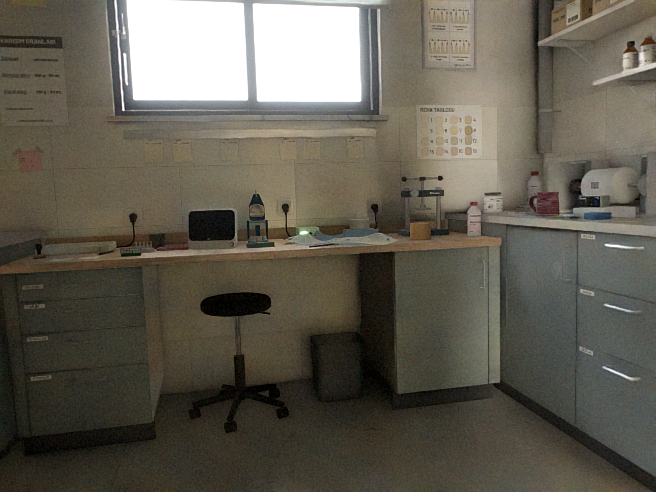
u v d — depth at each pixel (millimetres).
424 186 3088
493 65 3106
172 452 2223
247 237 2883
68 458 2202
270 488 1924
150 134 2737
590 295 1974
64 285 2119
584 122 2863
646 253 1708
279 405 2517
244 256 2276
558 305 2162
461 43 3043
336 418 2504
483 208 2975
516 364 2492
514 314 2485
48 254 2412
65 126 2664
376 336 2776
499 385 2786
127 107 2761
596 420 1979
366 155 2999
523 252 2385
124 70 2704
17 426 2166
